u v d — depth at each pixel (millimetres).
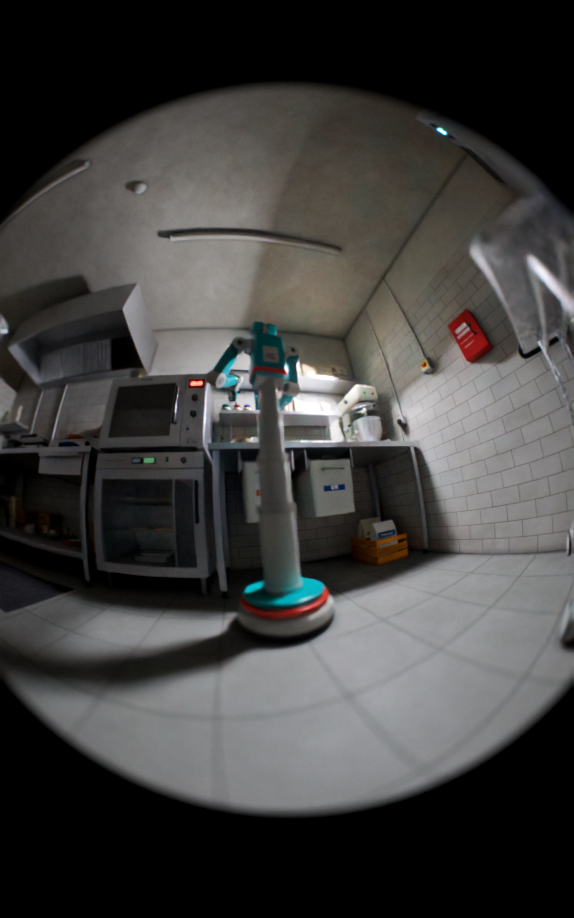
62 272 885
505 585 504
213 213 1013
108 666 272
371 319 2082
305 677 381
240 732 176
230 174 690
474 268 790
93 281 1200
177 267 1445
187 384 1352
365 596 901
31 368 1282
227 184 776
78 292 1215
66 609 468
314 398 2329
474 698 123
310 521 1938
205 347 2221
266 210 1064
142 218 839
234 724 199
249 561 1715
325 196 943
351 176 729
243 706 264
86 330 1537
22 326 881
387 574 1154
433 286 1193
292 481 2010
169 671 353
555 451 552
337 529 1970
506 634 257
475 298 883
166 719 165
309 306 2166
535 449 677
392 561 1407
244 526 1796
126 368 1816
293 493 1979
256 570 1642
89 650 299
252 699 293
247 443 1291
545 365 554
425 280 1249
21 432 1353
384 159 501
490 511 953
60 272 869
